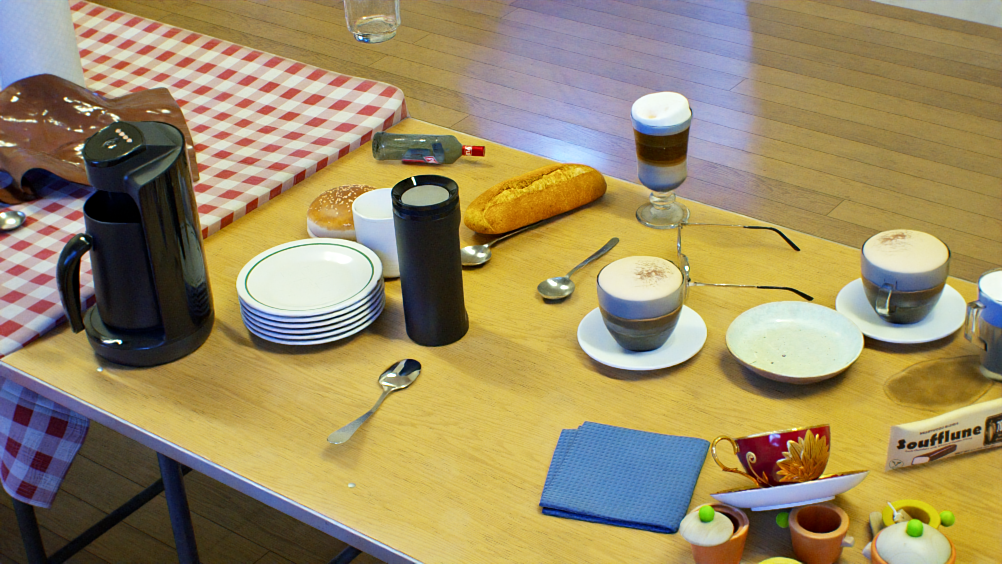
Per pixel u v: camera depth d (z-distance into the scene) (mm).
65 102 2510
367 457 1785
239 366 1947
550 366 1908
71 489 2951
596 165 3856
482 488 1729
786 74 4205
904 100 4041
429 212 1863
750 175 3771
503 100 4178
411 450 1791
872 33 4383
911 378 1845
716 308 1989
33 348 2006
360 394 1884
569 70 4304
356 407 1863
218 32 4657
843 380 1850
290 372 1930
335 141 2388
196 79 2624
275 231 2211
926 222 3549
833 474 1682
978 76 4128
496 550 1646
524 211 2143
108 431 3091
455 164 2340
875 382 1843
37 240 2225
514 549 1645
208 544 2802
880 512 1658
